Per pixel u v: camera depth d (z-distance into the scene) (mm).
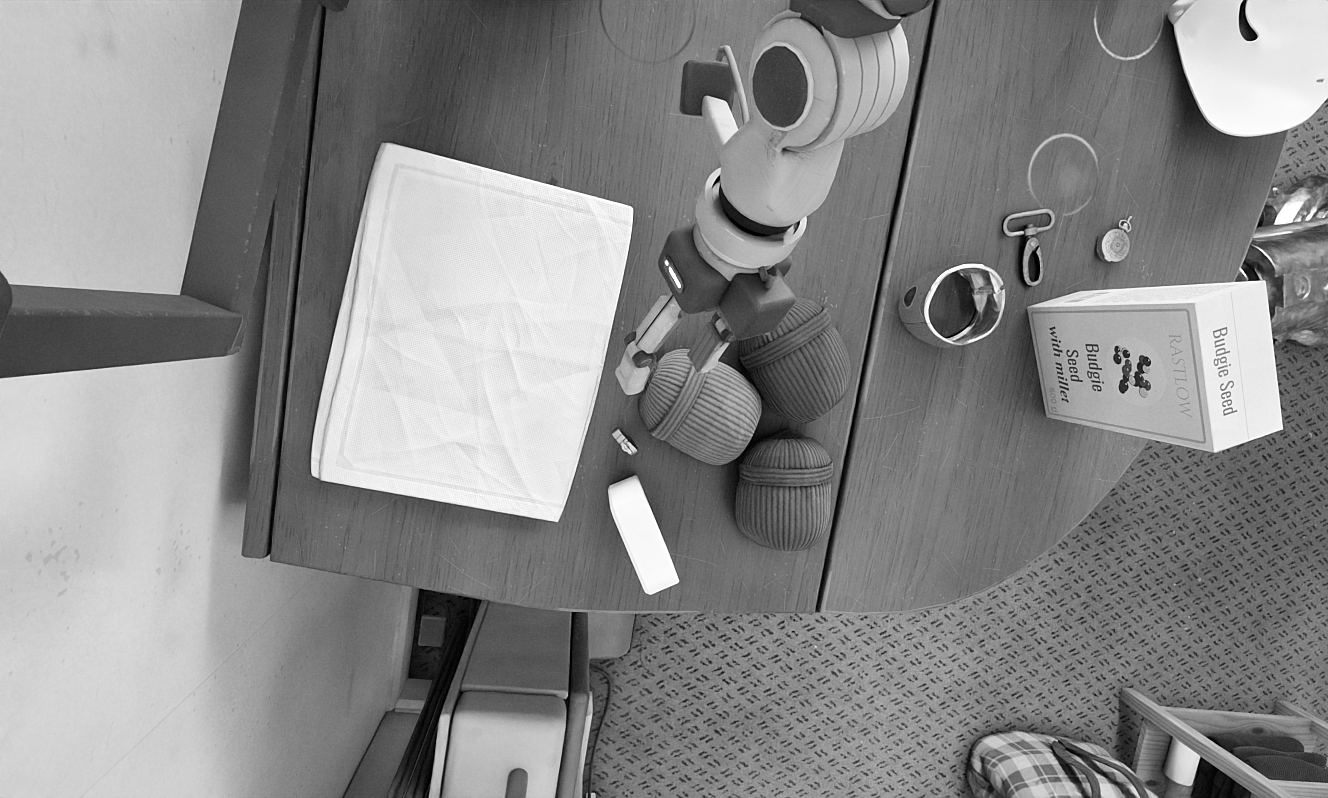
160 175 367
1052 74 511
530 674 656
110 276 340
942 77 497
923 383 528
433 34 441
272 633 616
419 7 437
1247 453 1464
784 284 285
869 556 540
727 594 526
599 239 467
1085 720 1491
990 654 1430
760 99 215
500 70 450
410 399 462
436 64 443
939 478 541
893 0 180
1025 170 518
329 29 431
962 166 509
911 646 1398
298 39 309
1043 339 524
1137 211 537
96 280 331
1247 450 1463
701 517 514
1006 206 519
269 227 497
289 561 471
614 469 498
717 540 518
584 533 501
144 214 358
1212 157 542
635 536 435
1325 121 1385
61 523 331
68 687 354
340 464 461
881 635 1383
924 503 542
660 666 1317
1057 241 530
